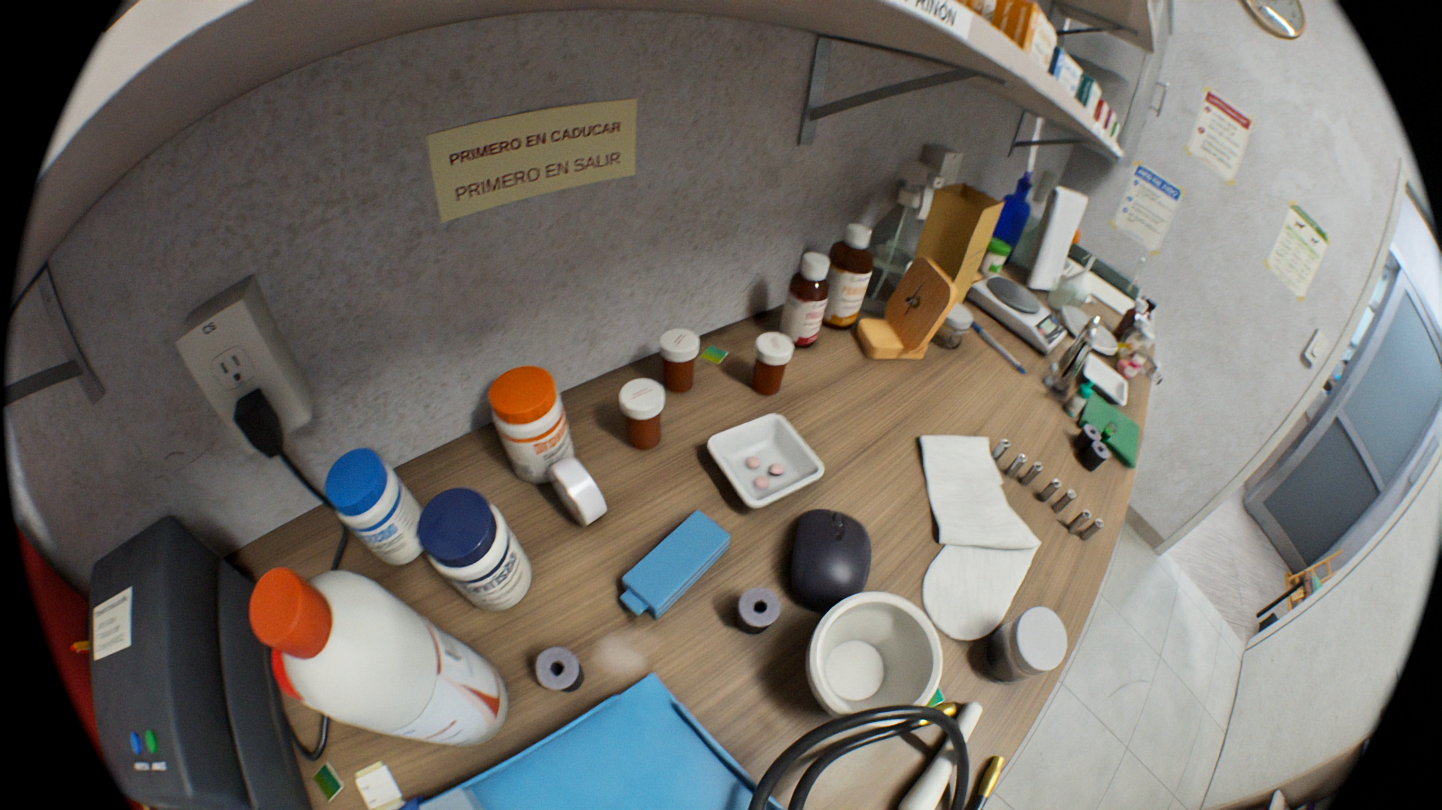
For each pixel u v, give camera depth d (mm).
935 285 499
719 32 301
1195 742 652
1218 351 937
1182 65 619
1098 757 758
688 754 226
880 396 504
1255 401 827
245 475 233
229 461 215
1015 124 749
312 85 141
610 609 304
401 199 238
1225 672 823
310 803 119
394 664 126
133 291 91
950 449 438
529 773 198
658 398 380
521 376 337
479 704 193
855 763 234
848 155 508
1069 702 925
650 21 263
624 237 393
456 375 360
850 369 533
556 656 246
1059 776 747
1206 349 981
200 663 99
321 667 101
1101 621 1124
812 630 308
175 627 90
